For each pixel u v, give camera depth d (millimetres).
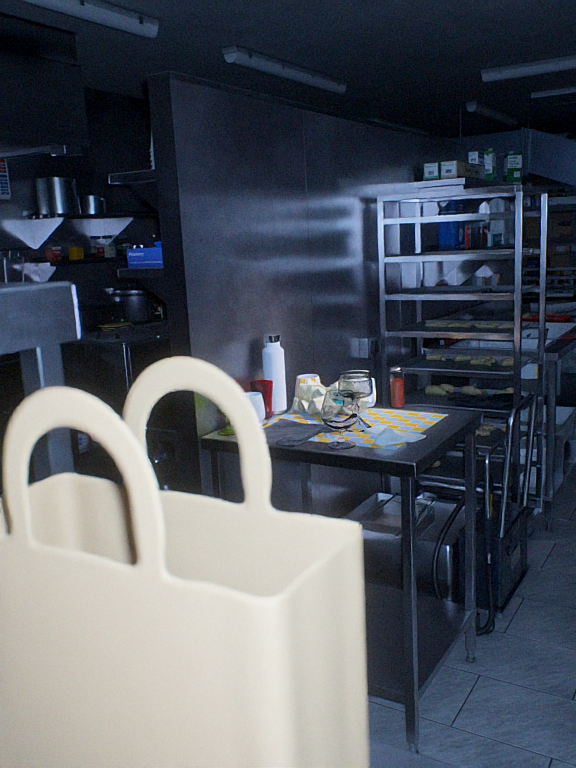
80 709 469
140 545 411
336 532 471
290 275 2709
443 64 5318
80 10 3469
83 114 4148
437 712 2333
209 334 2314
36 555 461
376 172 3282
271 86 5786
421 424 2304
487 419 4386
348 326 3139
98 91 5611
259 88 5840
